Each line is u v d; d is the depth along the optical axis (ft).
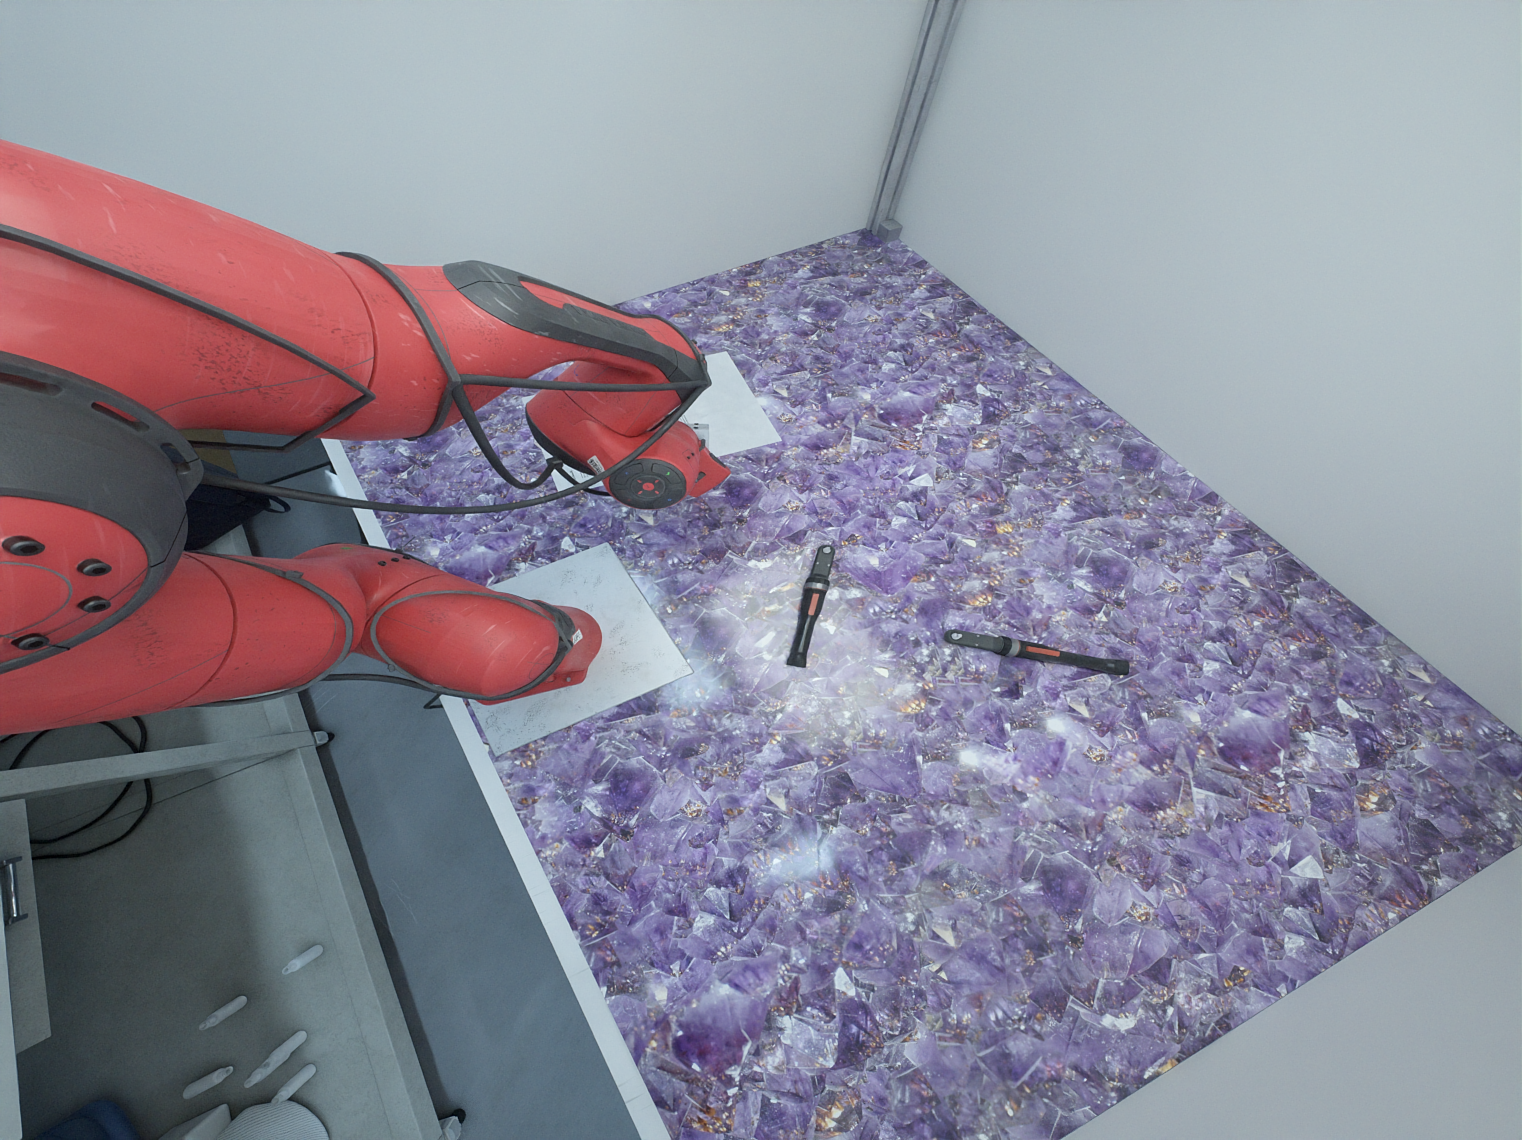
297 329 0.608
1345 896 2.069
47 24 1.530
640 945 2.031
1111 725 2.338
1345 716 2.341
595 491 1.718
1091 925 2.040
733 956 2.014
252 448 0.748
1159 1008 1.936
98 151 1.815
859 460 2.917
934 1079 1.863
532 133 2.303
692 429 1.986
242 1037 3.524
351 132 2.046
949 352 3.228
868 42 2.520
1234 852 2.134
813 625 2.460
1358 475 2.233
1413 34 1.506
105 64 1.643
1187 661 2.448
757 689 2.419
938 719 2.356
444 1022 3.881
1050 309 2.990
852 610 2.567
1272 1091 1.674
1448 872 2.098
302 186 2.145
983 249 3.127
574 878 2.124
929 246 3.460
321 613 0.949
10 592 0.391
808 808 2.217
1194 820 2.182
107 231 0.468
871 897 2.086
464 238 2.616
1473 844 2.136
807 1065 1.882
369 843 4.361
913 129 2.994
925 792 2.237
